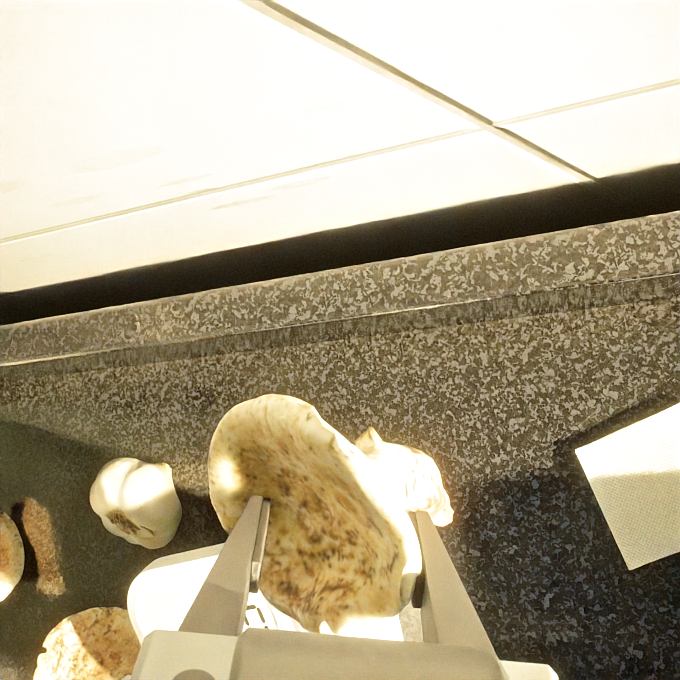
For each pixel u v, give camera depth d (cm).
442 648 11.7
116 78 22.1
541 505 41.1
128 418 53.5
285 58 21.7
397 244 44.7
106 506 49.2
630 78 24.5
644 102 26.5
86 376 55.3
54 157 27.8
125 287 51.6
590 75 24.1
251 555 22.0
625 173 34.3
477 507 42.6
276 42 20.7
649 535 38.3
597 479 39.5
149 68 21.7
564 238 33.3
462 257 35.2
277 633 11.6
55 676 49.9
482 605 42.3
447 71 23.1
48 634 50.9
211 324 41.1
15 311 57.6
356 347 46.1
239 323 40.3
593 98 25.9
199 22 19.5
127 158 28.4
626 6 20.1
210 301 41.2
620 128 28.8
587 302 37.7
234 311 40.5
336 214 37.6
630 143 30.5
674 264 31.3
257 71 22.3
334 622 23.4
